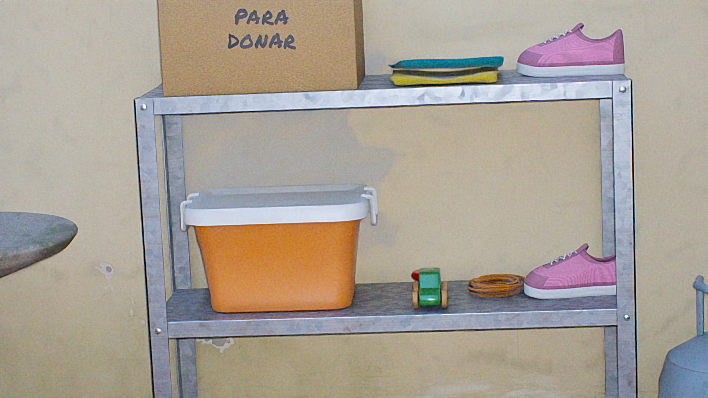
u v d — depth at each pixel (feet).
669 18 10.441
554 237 10.708
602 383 10.844
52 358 11.037
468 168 10.669
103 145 10.784
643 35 10.467
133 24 10.646
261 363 10.958
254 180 10.759
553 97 9.603
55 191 10.852
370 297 10.360
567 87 9.589
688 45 10.461
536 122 10.595
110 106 10.740
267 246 9.957
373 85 9.887
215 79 9.723
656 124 10.553
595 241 10.696
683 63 10.481
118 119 10.751
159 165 10.784
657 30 10.457
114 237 10.879
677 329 10.758
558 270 10.106
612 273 10.113
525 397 10.890
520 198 10.680
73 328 10.995
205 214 9.867
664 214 10.642
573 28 9.946
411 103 9.657
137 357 11.001
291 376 10.960
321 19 9.631
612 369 10.768
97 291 10.944
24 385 11.079
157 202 9.827
